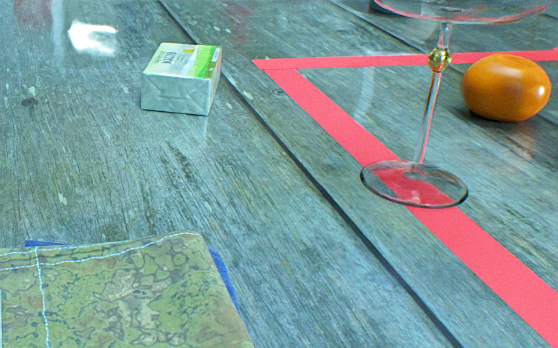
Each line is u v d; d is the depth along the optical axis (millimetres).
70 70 750
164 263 375
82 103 662
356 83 702
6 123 620
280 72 734
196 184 512
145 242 389
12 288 370
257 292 395
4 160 552
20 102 666
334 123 610
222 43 833
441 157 548
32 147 574
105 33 879
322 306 383
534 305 381
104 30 891
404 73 727
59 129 606
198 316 333
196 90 622
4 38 864
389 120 615
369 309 380
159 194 499
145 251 384
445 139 578
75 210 480
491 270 411
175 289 357
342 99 662
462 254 426
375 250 431
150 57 787
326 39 842
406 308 380
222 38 852
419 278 405
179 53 681
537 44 812
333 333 363
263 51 802
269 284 401
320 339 359
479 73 599
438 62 461
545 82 582
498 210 473
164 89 630
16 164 545
